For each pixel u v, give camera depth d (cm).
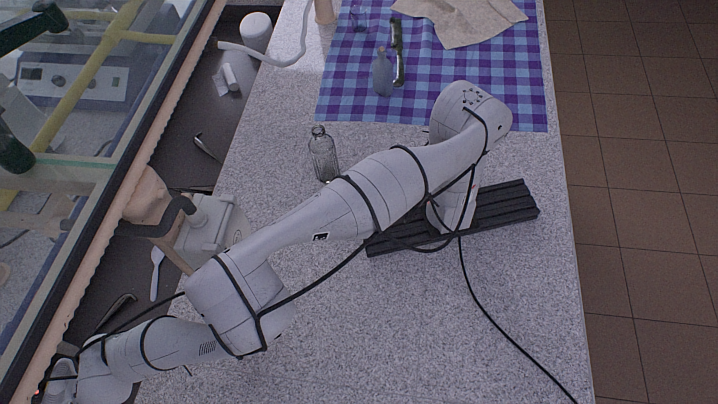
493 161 101.3
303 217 49.7
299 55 97.6
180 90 56.0
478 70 117.4
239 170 105.5
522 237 90.5
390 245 88.4
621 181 197.4
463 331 81.2
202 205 56.7
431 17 129.4
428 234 89.1
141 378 57.4
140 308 99.2
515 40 122.6
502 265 87.6
